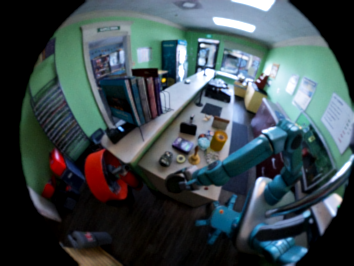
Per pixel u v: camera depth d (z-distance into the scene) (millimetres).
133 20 1023
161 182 674
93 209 809
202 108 1148
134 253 538
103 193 639
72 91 830
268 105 1609
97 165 681
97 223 677
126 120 450
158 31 1866
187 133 831
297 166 236
